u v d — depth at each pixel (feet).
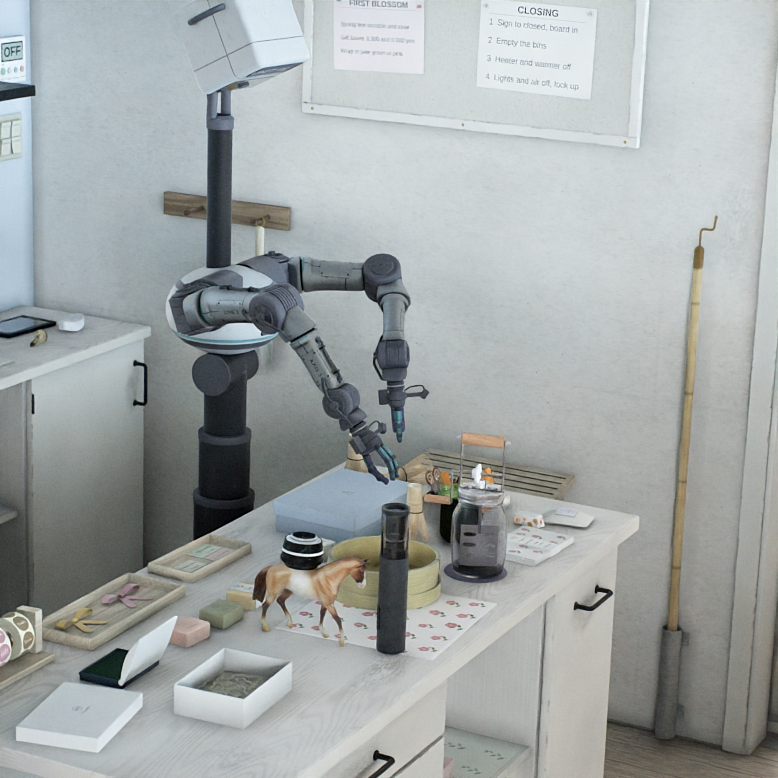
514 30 16.590
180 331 14.170
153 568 12.963
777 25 15.681
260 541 13.601
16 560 17.806
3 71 18.439
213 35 14.027
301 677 11.538
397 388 14.731
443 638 12.132
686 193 16.293
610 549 13.932
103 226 18.889
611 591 14.033
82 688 11.127
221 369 14.698
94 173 18.806
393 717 11.281
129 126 18.523
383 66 17.188
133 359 18.643
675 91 16.153
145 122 18.437
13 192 18.922
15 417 17.471
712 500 16.762
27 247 19.227
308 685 11.438
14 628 11.413
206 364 14.736
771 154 15.876
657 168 16.356
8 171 18.812
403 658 11.836
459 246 17.294
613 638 17.443
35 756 10.521
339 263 15.236
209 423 14.941
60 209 19.065
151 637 11.318
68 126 18.822
